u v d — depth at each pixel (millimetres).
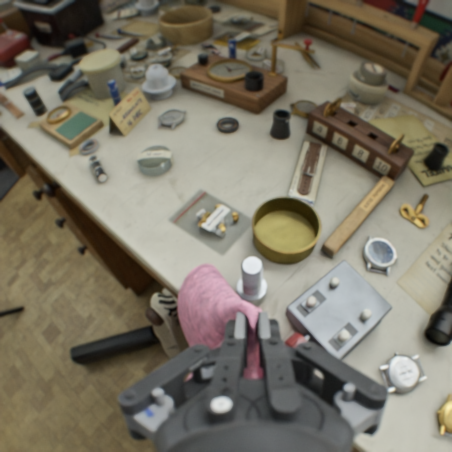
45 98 496
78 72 506
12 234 1459
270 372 151
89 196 399
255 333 216
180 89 486
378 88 442
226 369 157
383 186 387
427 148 441
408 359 312
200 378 180
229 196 396
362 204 375
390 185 389
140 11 633
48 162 427
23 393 1175
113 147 433
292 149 429
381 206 396
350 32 528
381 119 460
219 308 249
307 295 295
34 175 735
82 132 429
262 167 415
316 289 297
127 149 430
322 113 406
